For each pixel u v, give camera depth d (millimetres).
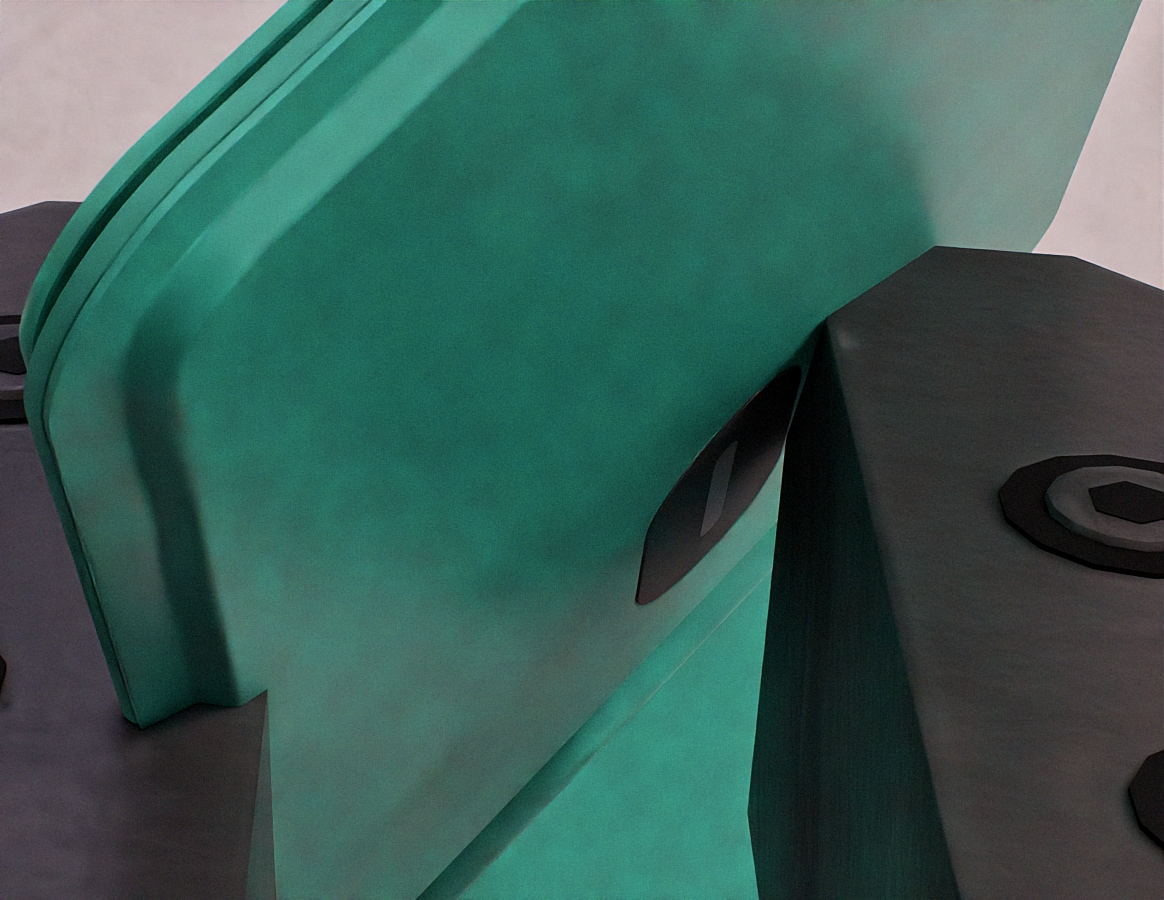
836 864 113
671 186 93
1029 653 101
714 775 171
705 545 135
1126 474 112
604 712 145
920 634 102
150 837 89
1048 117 130
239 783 92
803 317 120
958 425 115
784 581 131
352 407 84
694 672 167
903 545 107
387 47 72
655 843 170
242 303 72
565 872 167
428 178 76
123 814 90
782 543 133
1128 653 102
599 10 78
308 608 94
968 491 111
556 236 88
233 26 228
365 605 99
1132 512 109
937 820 93
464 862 143
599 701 141
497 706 124
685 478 123
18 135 225
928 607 103
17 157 224
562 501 110
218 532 82
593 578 122
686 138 91
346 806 116
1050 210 145
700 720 169
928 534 108
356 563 95
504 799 139
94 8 228
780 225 107
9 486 107
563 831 165
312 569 91
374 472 90
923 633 102
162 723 94
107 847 88
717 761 171
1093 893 90
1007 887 90
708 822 173
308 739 105
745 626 169
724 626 168
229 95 72
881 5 98
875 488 111
